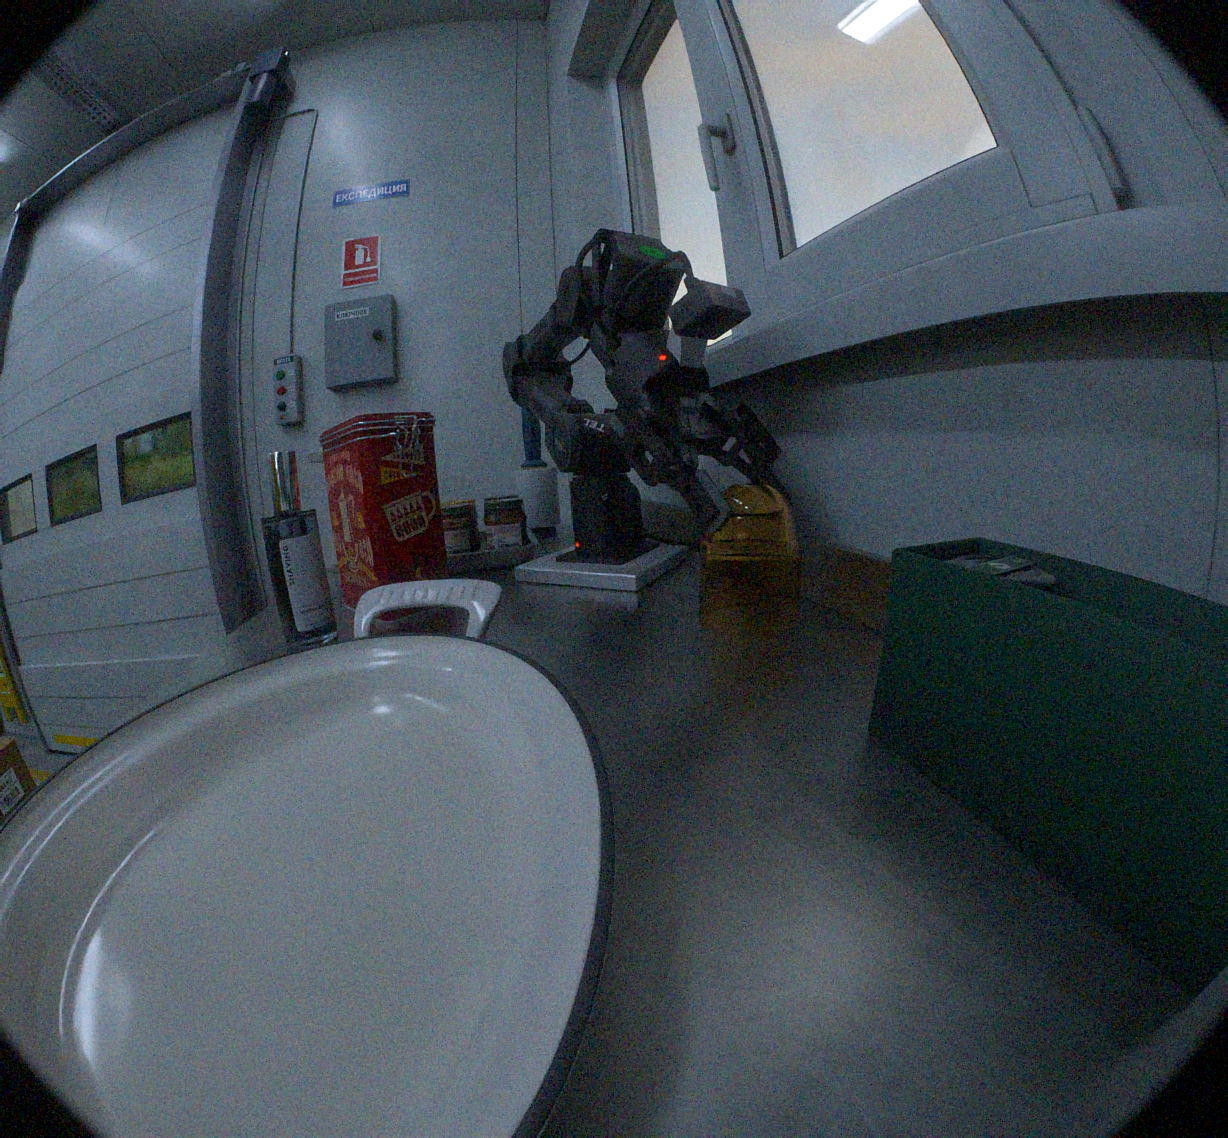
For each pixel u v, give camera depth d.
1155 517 0.099
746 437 0.325
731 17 0.369
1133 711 0.059
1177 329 0.065
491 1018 0.058
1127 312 0.088
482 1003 0.069
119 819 0.091
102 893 0.062
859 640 0.266
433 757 0.174
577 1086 0.055
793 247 0.502
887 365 0.253
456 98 1.130
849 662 0.239
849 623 0.295
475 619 0.235
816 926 0.090
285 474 0.290
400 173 1.181
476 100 1.153
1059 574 0.123
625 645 0.294
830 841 0.120
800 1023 0.064
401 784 0.156
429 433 0.369
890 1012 0.059
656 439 0.289
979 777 0.111
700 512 0.287
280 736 0.178
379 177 1.164
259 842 0.114
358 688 0.211
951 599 0.127
